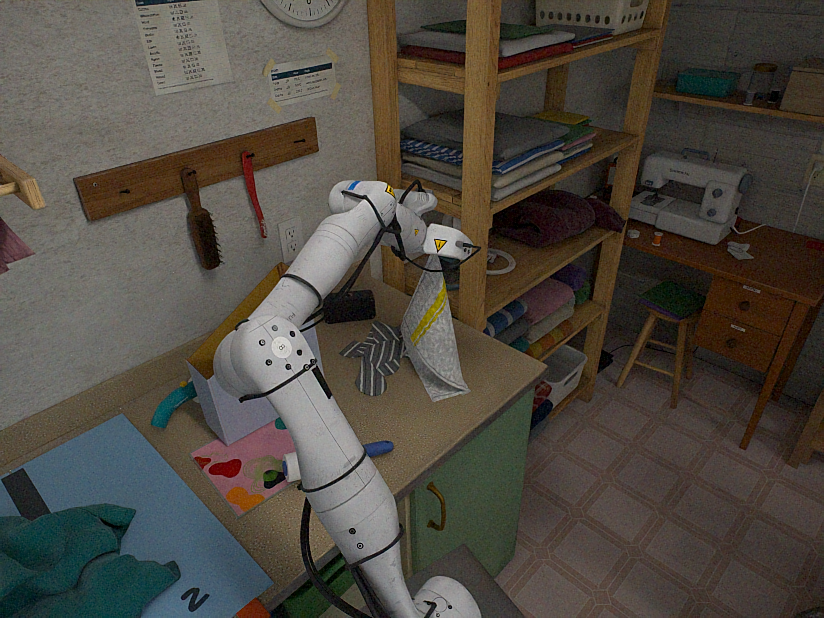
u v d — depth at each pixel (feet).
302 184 4.856
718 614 5.895
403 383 4.473
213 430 4.063
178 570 3.178
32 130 3.344
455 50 4.504
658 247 7.288
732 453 7.651
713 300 7.106
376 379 4.506
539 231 6.523
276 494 3.611
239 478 3.716
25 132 3.324
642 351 9.132
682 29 7.542
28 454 3.951
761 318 6.790
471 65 4.174
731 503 7.001
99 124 3.581
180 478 3.719
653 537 6.636
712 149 7.884
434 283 3.949
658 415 8.262
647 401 8.507
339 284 5.527
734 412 8.283
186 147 4.026
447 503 4.399
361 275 5.702
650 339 8.896
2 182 2.463
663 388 8.736
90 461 3.854
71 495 3.626
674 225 7.474
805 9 6.604
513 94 6.494
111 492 3.639
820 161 7.061
